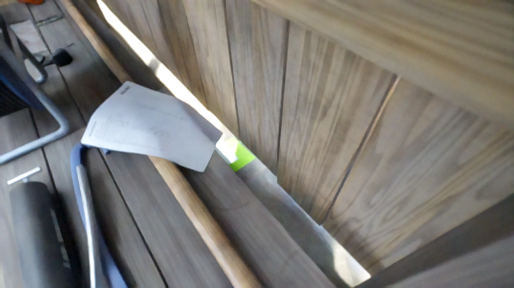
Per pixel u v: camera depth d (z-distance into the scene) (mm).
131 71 752
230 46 515
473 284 170
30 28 941
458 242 191
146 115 594
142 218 464
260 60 453
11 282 406
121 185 509
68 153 567
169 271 406
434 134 263
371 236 457
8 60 469
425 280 208
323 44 320
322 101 376
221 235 413
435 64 188
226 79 614
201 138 574
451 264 176
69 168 541
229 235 437
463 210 281
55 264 375
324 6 238
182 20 645
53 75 756
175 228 449
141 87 665
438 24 174
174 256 420
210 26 540
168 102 643
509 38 149
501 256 143
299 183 584
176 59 861
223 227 447
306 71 371
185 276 400
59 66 776
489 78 166
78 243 440
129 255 424
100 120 570
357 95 318
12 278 409
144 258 420
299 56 366
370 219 432
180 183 473
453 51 175
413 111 269
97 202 488
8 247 441
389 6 193
